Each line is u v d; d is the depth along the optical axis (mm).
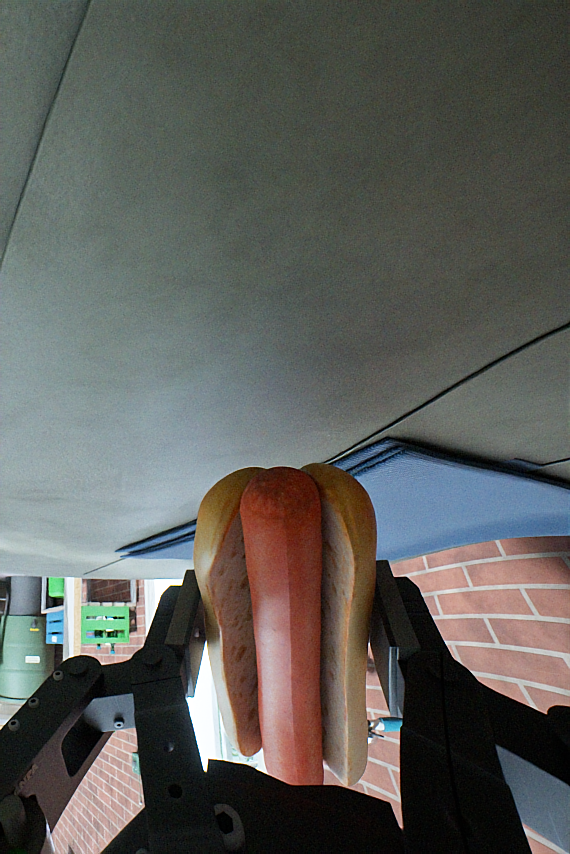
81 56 57
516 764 76
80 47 56
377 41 52
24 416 142
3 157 73
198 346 111
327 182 71
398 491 204
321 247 83
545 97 56
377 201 74
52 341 110
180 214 79
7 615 3962
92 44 56
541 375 122
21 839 77
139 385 126
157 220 80
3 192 78
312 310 99
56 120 66
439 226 77
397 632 97
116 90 61
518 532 290
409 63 54
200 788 71
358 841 65
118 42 56
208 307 99
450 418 147
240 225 80
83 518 238
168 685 101
